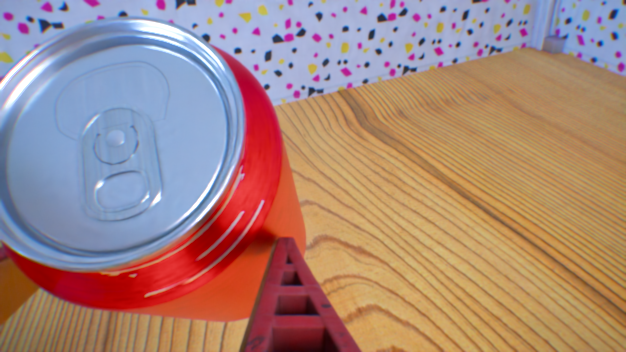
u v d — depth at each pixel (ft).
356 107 2.591
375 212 1.810
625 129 2.127
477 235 1.647
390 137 2.278
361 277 1.536
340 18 2.576
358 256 1.619
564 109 2.337
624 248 1.527
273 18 2.459
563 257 1.521
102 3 2.172
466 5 2.784
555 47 2.913
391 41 2.749
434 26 2.788
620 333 1.273
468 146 2.139
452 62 2.963
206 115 0.308
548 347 1.259
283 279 0.295
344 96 2.727
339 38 2.635
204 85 0.316
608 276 1.439
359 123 2.431
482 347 1.279
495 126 2.266
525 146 2.092
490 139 2.171
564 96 2.453
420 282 1.493
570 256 1.522
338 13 2.558
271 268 0.307
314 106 2.655
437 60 2.919
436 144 2.182
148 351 1.377
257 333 0.219
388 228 1.724
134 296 0.291
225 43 2.447
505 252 1.565
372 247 1.649
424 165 2.046
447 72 2.869
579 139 2.096
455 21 2.816
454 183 1.915
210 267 0.298
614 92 2.434
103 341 1.424
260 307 0.247
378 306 1.430
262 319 0.233
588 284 1.421
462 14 2.806
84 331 1.464
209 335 1.403
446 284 1.476
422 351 1.287
